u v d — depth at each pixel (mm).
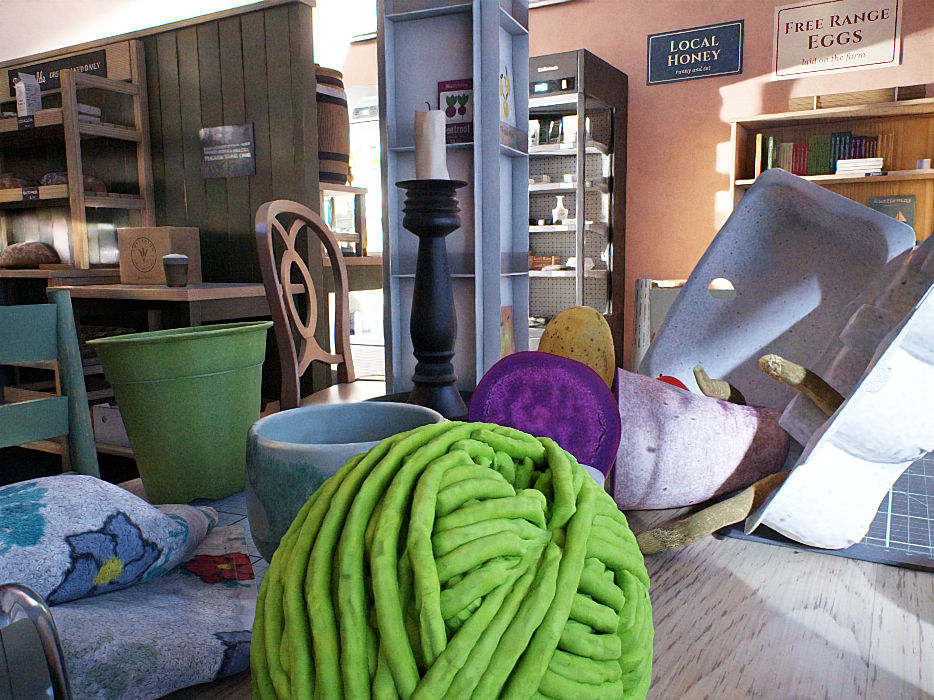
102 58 3235
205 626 306
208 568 375
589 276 4859
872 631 325
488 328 1467
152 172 3233
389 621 163
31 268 3236
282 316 2149
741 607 348
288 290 2306
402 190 1501
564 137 4518
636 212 4771
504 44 1525
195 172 3110
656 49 4594
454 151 1450
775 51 4269
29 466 3327
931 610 344
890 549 406
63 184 2963
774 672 294
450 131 1438
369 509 189
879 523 445
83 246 2981
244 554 397
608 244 4638
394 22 1465
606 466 422
